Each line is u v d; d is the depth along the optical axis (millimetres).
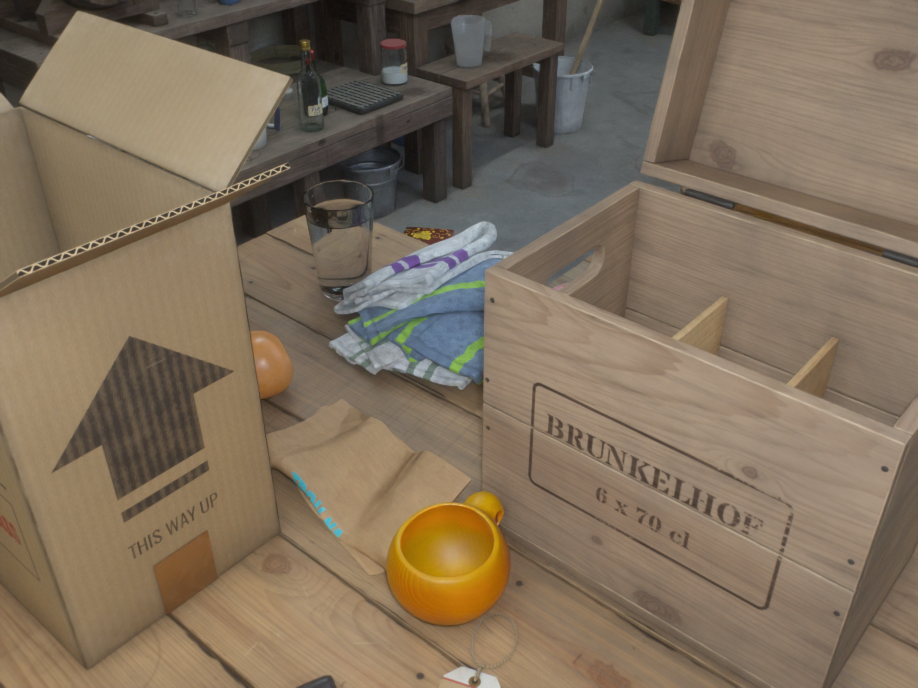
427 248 1092
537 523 750
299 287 1124
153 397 631
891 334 685
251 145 620
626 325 603
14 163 775
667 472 630
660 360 592
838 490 546
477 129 3845
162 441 651
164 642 699
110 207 732
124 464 632
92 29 747
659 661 683
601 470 673
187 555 711
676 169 771
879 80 717
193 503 696
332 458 828
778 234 711
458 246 1080
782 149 774
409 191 3360
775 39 760
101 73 721
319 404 936
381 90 2994
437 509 723
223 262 633
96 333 578
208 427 680
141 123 678
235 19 2682
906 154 716
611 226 761
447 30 4131
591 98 4138
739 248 738
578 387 652
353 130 2809
